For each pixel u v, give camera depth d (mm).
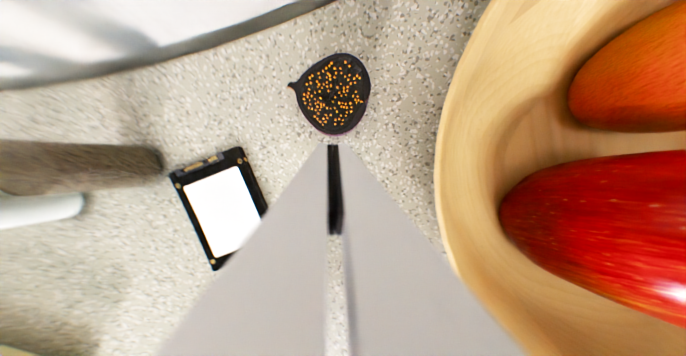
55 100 179
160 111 172
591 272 96
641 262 84
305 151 162
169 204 180
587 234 92
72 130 181
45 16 146
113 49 171
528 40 117
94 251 191
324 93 127
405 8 143
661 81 100
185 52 184
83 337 200
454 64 143
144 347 196
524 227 114
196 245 182
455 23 141
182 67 166
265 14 163
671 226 80
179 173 171
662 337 127
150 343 195
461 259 95
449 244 82
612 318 129
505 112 131
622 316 129
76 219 190
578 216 94
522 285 129
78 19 148
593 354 118
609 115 114
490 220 134
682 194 81
